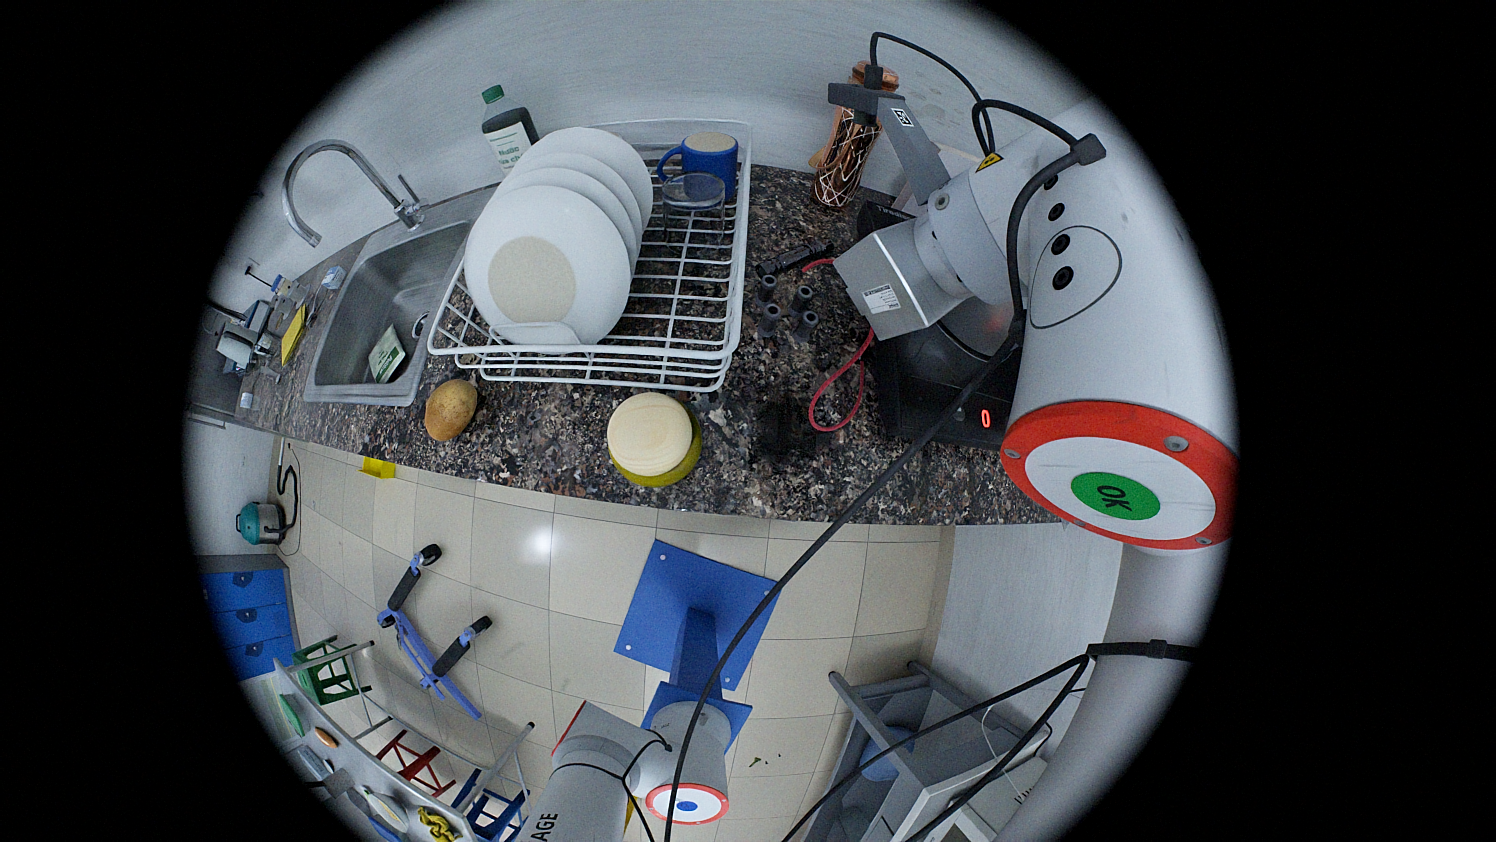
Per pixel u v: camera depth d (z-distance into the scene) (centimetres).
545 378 35.4
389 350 53.2
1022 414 5.5
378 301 54.2
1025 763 29.6
